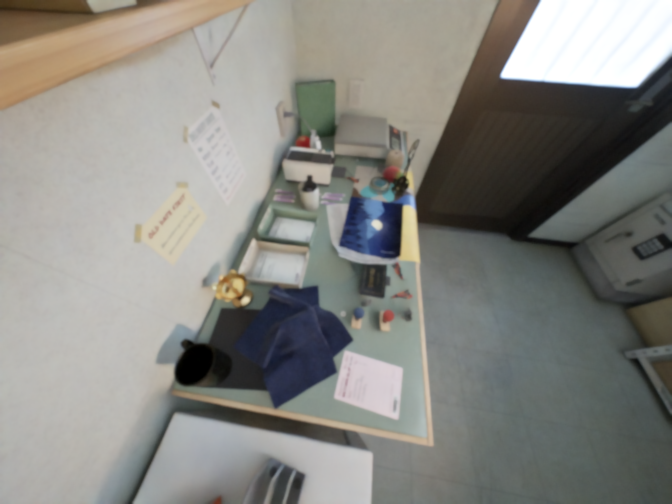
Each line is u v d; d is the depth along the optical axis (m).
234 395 0.484
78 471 0.331
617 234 1.362
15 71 0.100
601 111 1.035
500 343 1.310
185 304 0.510
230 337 0.550
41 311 0.266
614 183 1.258
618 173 1.208
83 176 0.289
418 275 0.666
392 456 1.015
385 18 0.856
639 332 1.356
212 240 0.577
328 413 0.468
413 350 0.543
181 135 0.434
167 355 0.476
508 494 0.950
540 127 1.138
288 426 0.549
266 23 0.698
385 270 0.653
